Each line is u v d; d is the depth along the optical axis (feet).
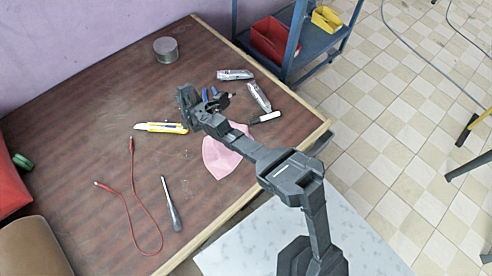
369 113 5.838
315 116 3.604
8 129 3.238
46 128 3.280
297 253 2.678
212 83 3.785
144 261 2.615
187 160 3.183
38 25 3.000
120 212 2.837
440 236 4.576
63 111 3.419
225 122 2.243
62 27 3.226
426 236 4.569
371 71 6.476
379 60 6.688
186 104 2.780
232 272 2.585
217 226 2.831
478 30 7.744
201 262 2.614
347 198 4.855
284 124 3.512
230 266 2.611
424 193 4.976
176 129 3.308
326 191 3.052
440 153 5.437
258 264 2.635
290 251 2.684
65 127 3.304
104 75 3.752
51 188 2.909
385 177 5.102
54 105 3.458
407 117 5.849
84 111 3.438
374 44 6.979
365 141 5.477
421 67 6.677
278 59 4.894
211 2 4.710
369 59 6.681
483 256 4.334
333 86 6.161
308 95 5.988
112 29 3.746
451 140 5.617
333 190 3.062
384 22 7.434
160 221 2.819
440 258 4.383
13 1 2.642
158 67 3.876
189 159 3.190
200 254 2.650
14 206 2.557
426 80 6.459
